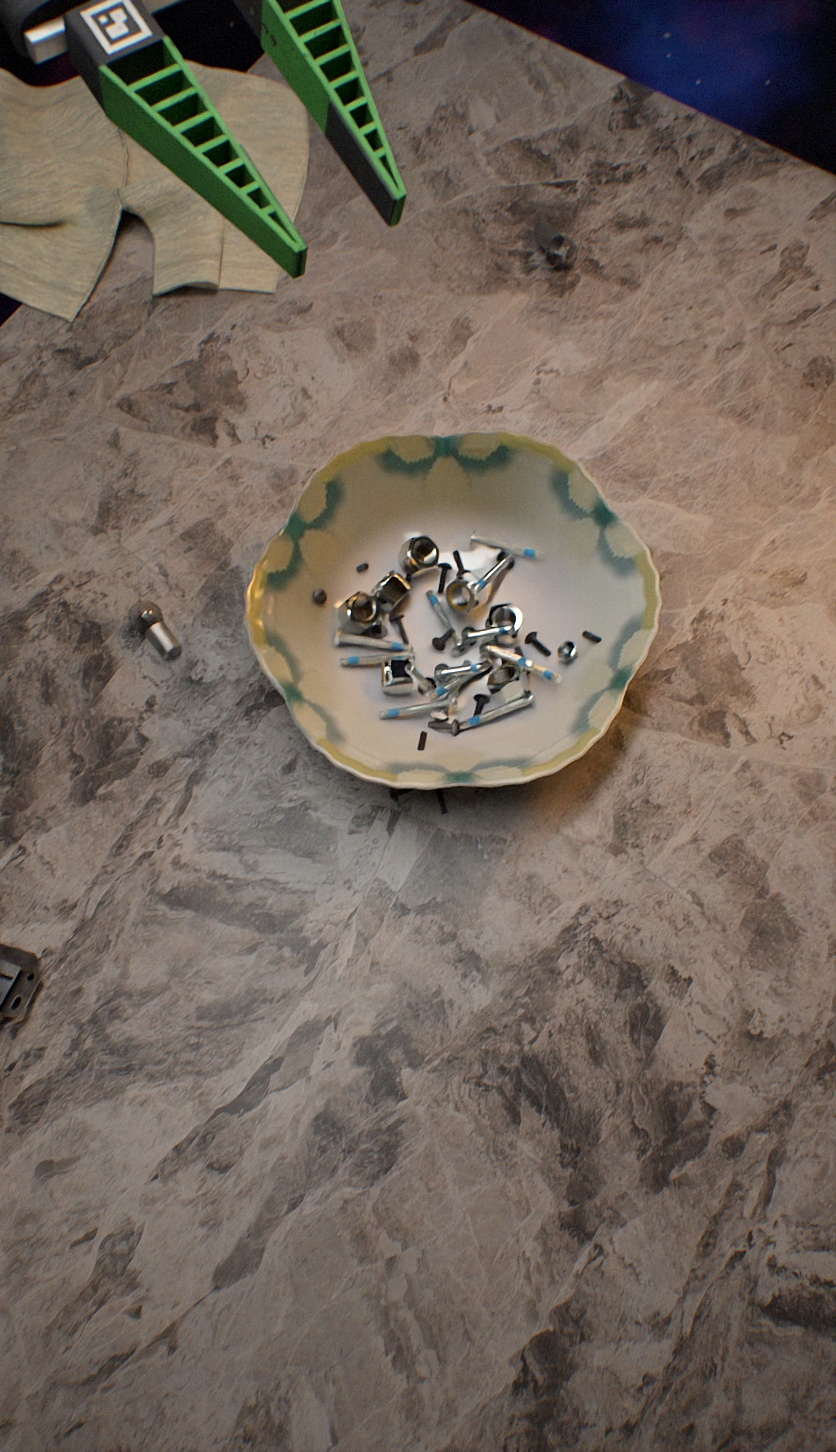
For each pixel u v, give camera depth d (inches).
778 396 32.98
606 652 27.88
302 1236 25.13
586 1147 25.83
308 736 26.31
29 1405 23.97
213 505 31.52
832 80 37.36
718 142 36.32
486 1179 25.58
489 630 28.48
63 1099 26.07
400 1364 24.30
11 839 28.17
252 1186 25.47
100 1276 24.82
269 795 28.63
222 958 27.21
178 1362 24.27
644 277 34.42
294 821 28.40
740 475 32.04
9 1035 26.55
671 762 29.05
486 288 34.22
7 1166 25.57
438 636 29.64
